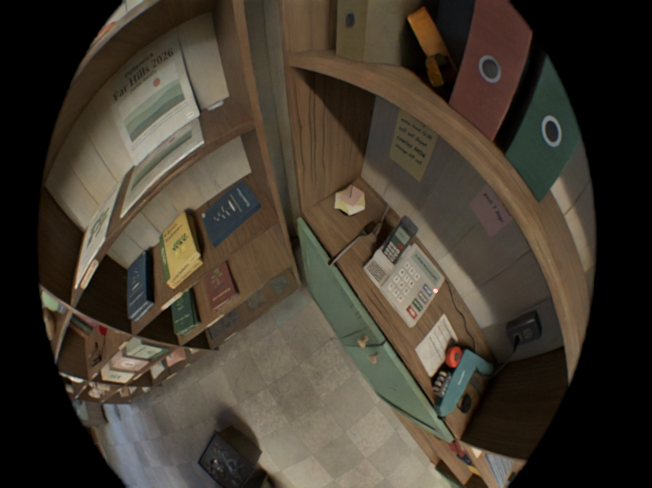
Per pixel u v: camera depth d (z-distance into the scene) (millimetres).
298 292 1359
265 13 308
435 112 101
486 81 57
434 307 418
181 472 445
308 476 666
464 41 118
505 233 228
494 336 305
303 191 507
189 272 508
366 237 530
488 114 73
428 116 109
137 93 198
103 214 226
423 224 482
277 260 937
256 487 494
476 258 333
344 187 628
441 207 393
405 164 443
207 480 496
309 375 1070
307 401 978
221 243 573
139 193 235
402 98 121
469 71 66
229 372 1047
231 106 385
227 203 625
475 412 234
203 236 588
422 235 504
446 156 313
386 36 136
